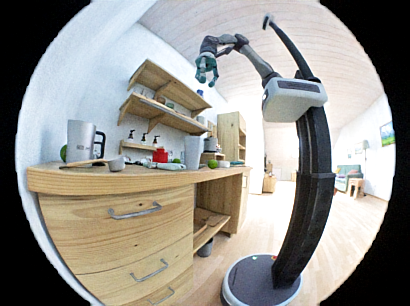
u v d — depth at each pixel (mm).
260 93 1931
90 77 363
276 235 986
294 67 1013
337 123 2034
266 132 4205
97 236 124
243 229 1264
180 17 555
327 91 1112
